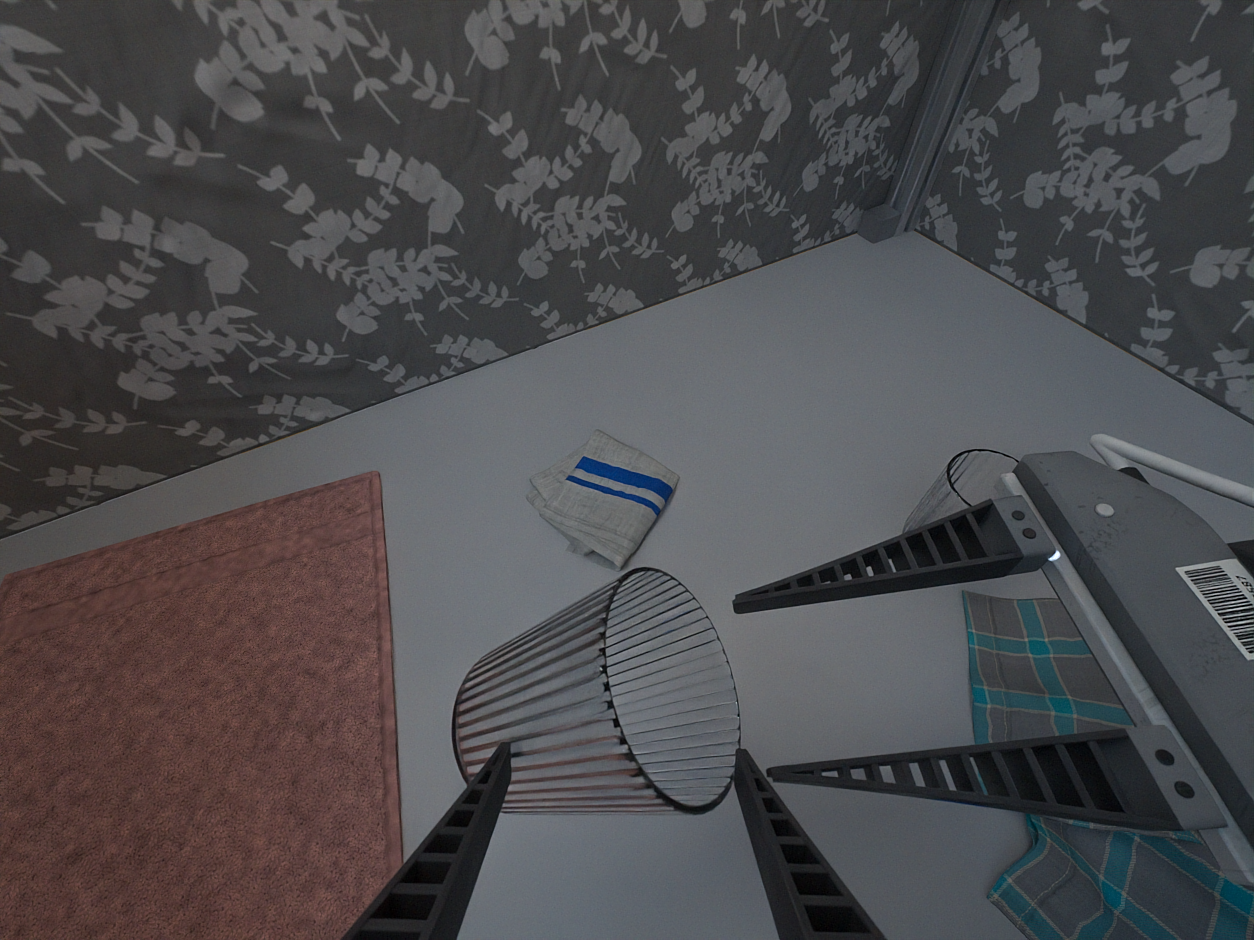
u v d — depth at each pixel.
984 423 0.537
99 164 0.355
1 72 0.309
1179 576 0.177
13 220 0.355
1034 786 0.164
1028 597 0.423
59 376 0.432
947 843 0.329
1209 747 0.155
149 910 0.323
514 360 0.631
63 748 0.383
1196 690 0.159
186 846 0.343
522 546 0.474
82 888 0.331
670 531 0.476
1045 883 0.306
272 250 0.439
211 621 0.439
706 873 0.325
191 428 0.515
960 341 0.615
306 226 0.438
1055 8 0.529
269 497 0.521
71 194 0.359
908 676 0.390
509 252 0.539
